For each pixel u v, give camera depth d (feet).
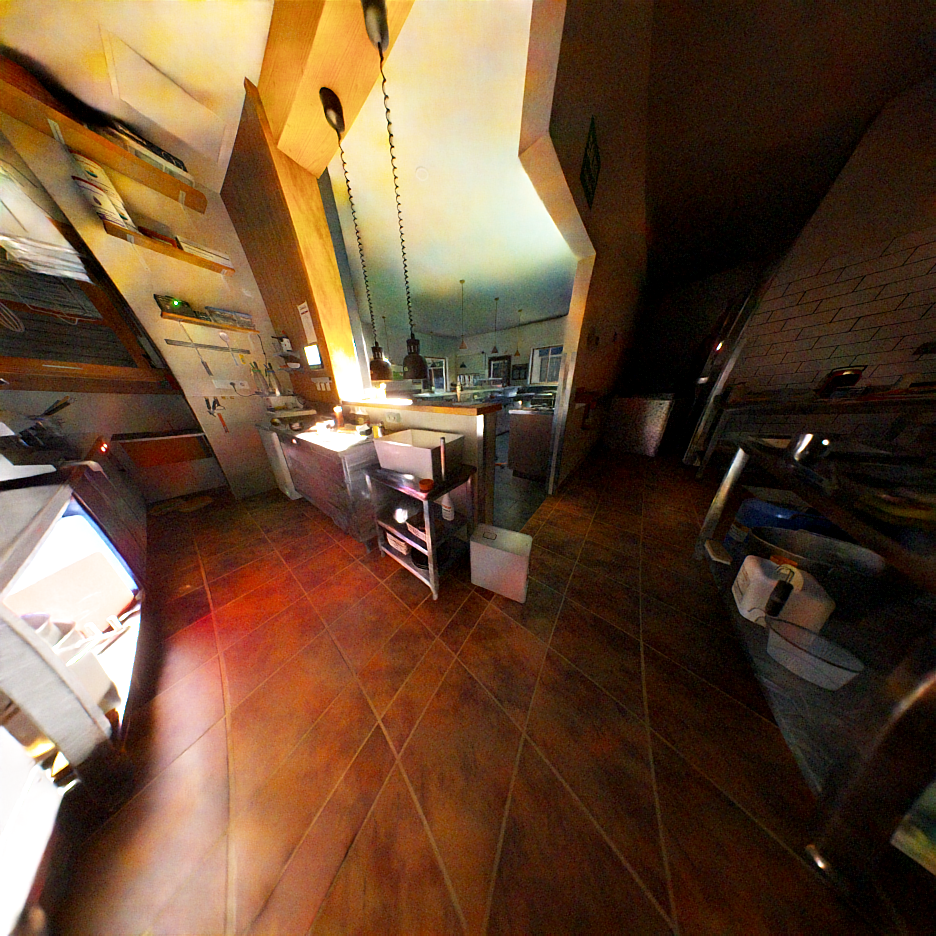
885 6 5.994
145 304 7.279
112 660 3.685
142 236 6.811
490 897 2.387
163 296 7.011
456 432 4.960
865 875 2.482
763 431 9.554
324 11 4.127
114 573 4.147
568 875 2.457
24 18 5.594
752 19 5.446
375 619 4.292
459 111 5.619
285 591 5.008
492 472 5.171
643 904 2.419
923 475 3.053
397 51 4.923
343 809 2.719
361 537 5.472
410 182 7.001
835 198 8.176
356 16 4.130
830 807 2.466
